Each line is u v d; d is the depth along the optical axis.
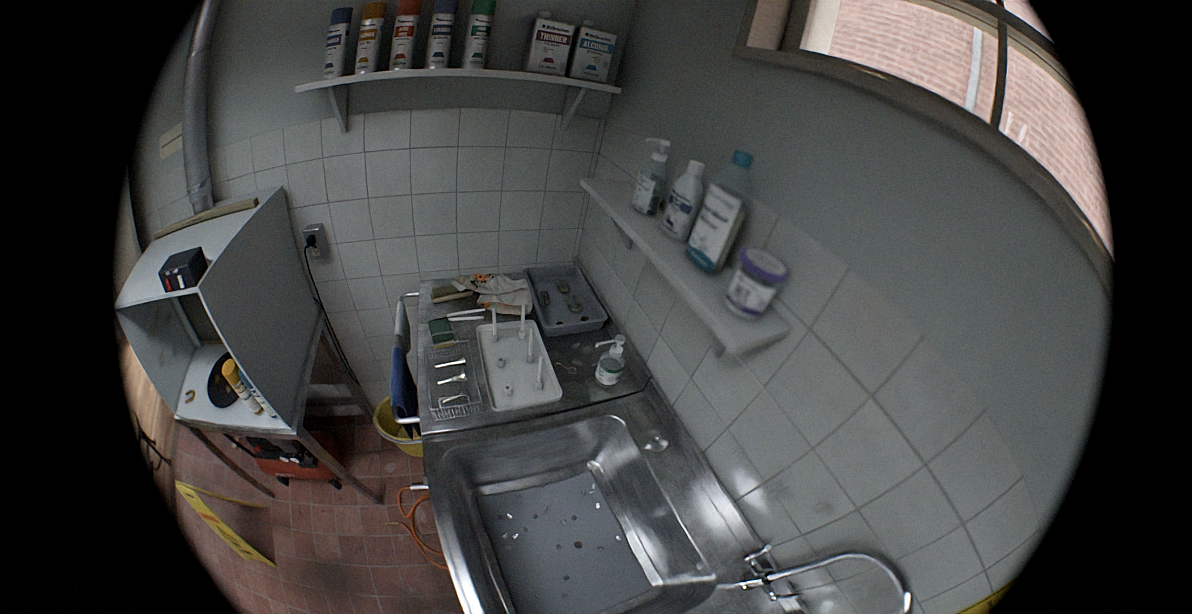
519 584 0.534
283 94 0.415
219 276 0.274
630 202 0.742
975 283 0.194
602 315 1.029
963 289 0.212
